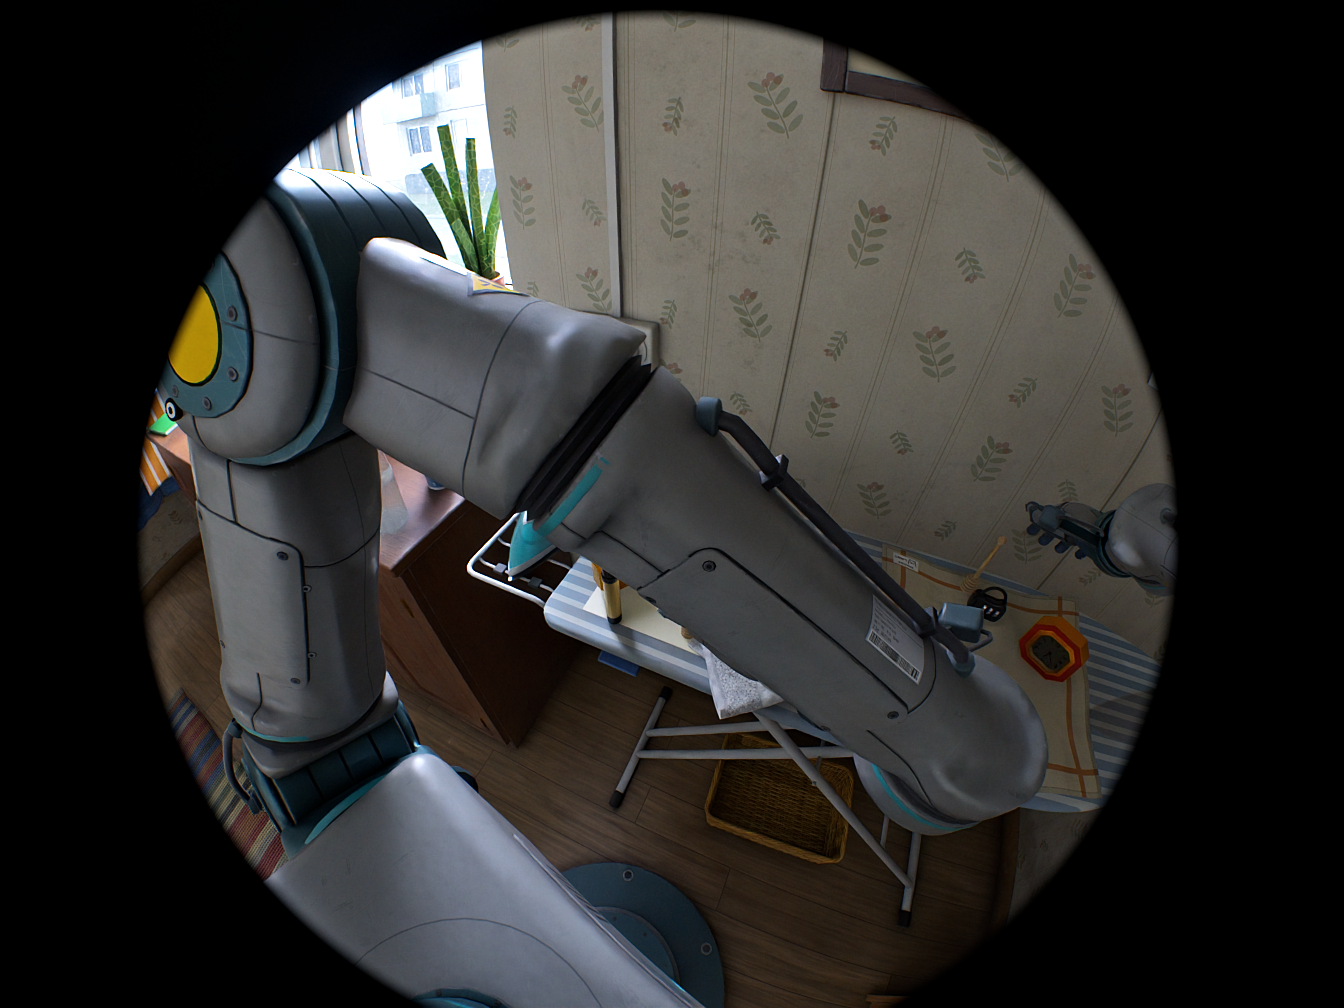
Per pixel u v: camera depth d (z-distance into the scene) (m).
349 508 0.173
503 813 1.178
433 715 1.368
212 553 0.159
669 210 0.605
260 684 0.196
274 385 0.109
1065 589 0.715
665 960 0.852
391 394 0.125
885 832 0.970
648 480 0.127
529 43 0.502
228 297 0.094
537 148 0.610
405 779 0.207
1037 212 0.423
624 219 0.637
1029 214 0.430
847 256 0.555
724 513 0.136
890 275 0.548
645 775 1.261
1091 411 0.532
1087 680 0.534
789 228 0.561
